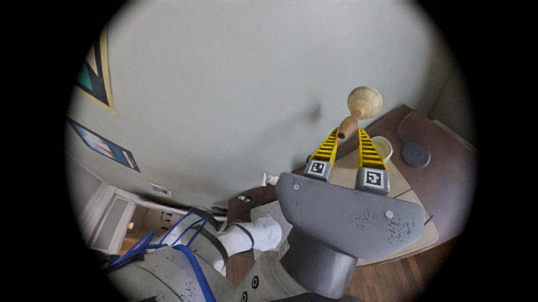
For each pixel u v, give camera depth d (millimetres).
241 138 326
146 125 206
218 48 131
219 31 108
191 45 112
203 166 424
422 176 129
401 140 204
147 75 116
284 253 53
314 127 324
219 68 162
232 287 50
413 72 136
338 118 301
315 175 98
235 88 204
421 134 155
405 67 134
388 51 119
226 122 271
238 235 249
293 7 87
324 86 217
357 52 141
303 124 311
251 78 192
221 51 137
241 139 329
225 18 92
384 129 267
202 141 310
